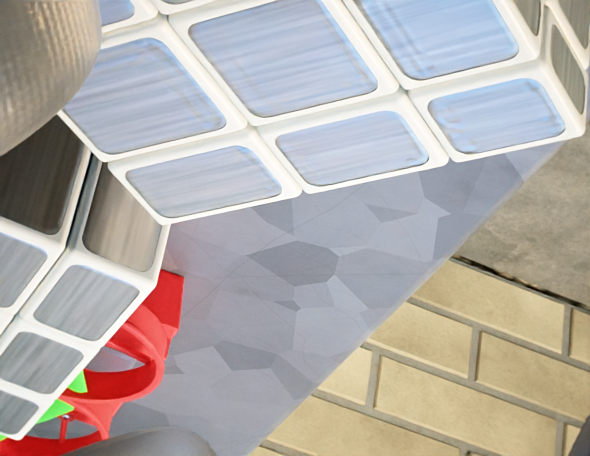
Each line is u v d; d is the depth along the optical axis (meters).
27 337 0.235
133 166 0.197
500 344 1.791
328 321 0.326
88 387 0.326
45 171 0.219
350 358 1.698
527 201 1.725
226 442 0.374
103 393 0.325
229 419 0.365
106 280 0.219
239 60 0.179
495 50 0.172
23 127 0.143
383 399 1.691
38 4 0.142
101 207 0.221
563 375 1.806
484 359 1.771
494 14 0.167
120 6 0.175
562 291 1.849
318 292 0.318
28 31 0.141
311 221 0.299
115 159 0.197
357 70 0.177
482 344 1.780
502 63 0.173
